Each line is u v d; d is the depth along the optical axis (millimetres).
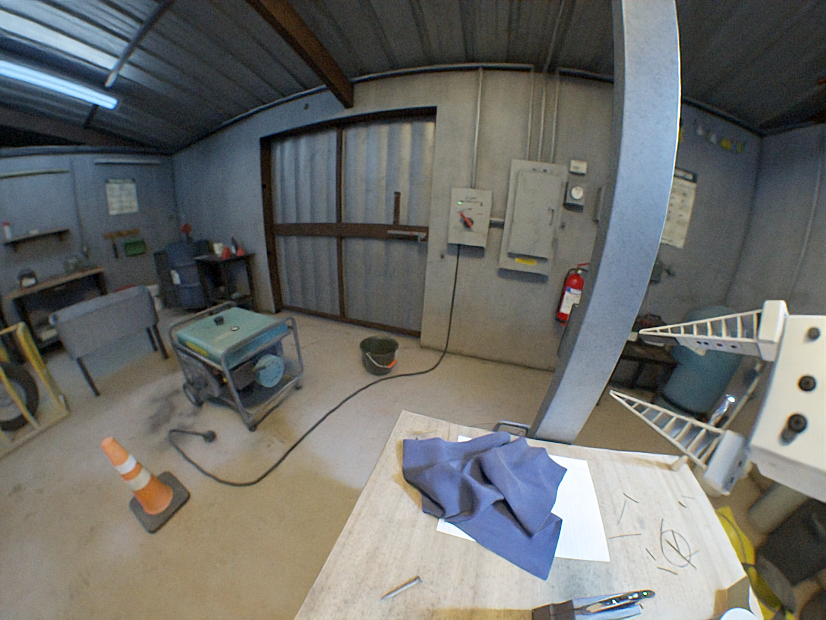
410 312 2417
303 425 1334
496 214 1684
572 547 200
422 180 1913
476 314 2025
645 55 140
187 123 1937
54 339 1297
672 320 1454
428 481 273
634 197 213
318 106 1742
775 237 716
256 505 836
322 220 2348
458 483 267
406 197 2025
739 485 653
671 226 1241
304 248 2545
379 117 1766
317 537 762
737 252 1056
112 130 1601
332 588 169
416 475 287
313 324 2662
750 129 702
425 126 1728
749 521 450
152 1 476
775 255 729
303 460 1110
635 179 205
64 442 687
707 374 1047
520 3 750
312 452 1165
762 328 61
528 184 1408
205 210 2655
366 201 2133
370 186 2067
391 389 1727
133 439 932
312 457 1136
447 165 1657
